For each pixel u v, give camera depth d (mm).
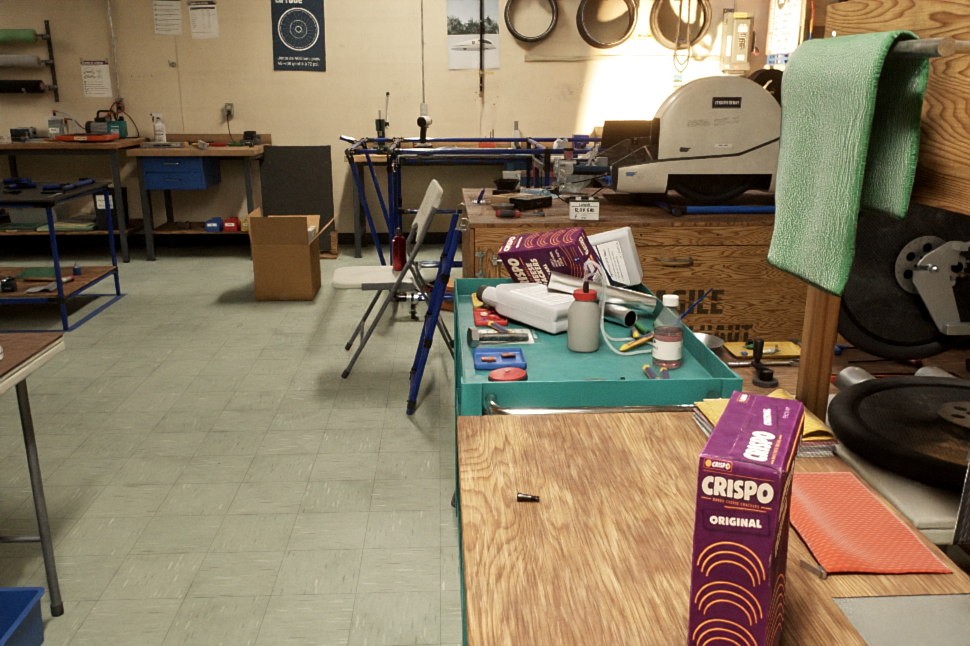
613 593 841
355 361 3943
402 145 7028
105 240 7156
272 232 5236
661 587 851
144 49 6752
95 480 2941
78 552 2490
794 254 1059
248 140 6755
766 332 3447
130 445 3226
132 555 2474
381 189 7158
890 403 1528
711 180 3605
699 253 3339
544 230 3282
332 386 3859
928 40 804
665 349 1612
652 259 3336
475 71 6928
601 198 3977
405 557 2467
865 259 1987
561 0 6807
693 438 1209
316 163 6546
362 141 5434
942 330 1989
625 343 1788
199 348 4408
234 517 2692
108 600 2259
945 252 1943
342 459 3109
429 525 2646
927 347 2052
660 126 3450
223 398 3709
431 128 7038
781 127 1107
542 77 6968
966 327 1970
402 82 6923
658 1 6665
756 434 687
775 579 688
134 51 6752
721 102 3429
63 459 3105
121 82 6813
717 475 648
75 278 5084
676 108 3429
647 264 3341
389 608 2227
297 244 5269
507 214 3383
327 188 6607
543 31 6867
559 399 1437
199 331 4710
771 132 3476
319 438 3293
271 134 6986
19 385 2011
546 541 936
